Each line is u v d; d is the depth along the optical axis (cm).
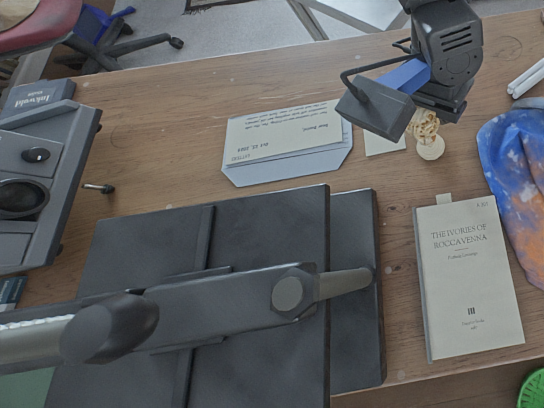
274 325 24.2
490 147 51.4
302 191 36.8
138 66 160.4
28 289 45.6
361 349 38.1
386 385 39.9
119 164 53.0
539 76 54.2
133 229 35.6
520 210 47.1
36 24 113.4
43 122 48.1
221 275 25.8
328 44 61.9
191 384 29.6
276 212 35.9
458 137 53.1
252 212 35.9
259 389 29.3
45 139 43.1
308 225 35.2
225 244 34.6
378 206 48.9
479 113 54.8
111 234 35.4
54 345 13.4
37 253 39.9
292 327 31.2
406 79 30.7
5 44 110.7
